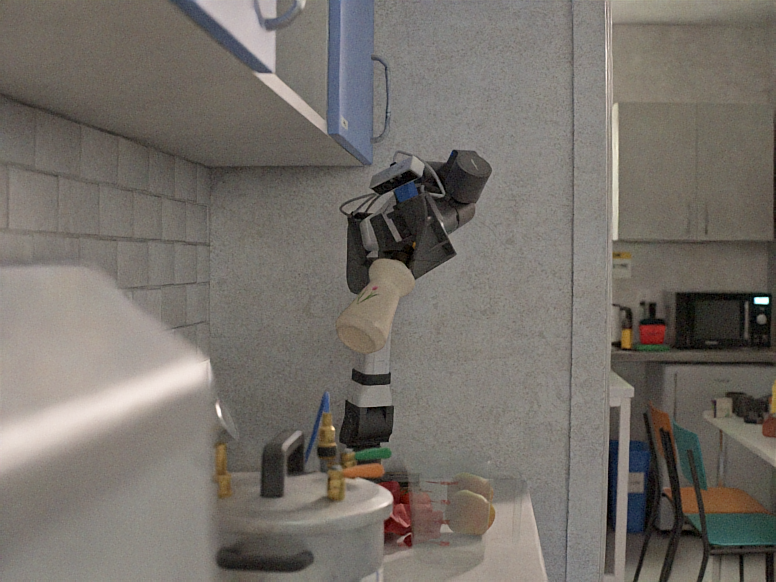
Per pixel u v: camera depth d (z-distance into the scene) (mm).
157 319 1757
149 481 329
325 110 1543
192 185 1967
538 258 2053
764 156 5297
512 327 2061
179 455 364
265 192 2098
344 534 1051
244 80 1086
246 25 924
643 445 5440
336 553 1046
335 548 1045
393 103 2071
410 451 2083
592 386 2038
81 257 1407
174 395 362
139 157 1650
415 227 1570
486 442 2070
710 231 5331
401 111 2070
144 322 397
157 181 1748
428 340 2076
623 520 3728
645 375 5701
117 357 337
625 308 5176
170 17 796
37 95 1165
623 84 5677
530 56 2046
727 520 3637
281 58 1547
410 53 2066
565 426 2056
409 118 2069
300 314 2097
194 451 384
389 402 1892
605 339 2045
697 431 5066
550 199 2049
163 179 1782
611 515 5293
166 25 824
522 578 1387
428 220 1528
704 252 5658
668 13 5373
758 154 5299
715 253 5653
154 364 360
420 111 2067
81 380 296
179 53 939
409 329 2078
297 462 1182
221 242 2108
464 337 2069
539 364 2058
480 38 2054
